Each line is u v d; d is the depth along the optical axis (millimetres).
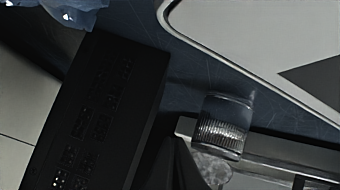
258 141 291
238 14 90
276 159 279
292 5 77
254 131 319
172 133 485
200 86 241
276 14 83
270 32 93
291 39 92
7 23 247
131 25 178
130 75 192
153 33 179
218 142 218
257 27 93
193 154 245
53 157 174
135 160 206
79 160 175
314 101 131
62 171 172
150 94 190
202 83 233
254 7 84
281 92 135
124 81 191
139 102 188
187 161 79
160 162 78
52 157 174
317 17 77
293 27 86
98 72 193
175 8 99
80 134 186
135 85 190
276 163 276
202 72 212
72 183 170
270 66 115
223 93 230
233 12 90
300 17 80
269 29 92
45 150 174
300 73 112
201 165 242
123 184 173
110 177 174
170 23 110
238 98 228
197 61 196
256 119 275
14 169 290
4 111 268
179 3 95
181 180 71
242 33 100
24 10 207
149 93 190
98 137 181
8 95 270
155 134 495
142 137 196
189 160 80
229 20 95
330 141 261
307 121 232
